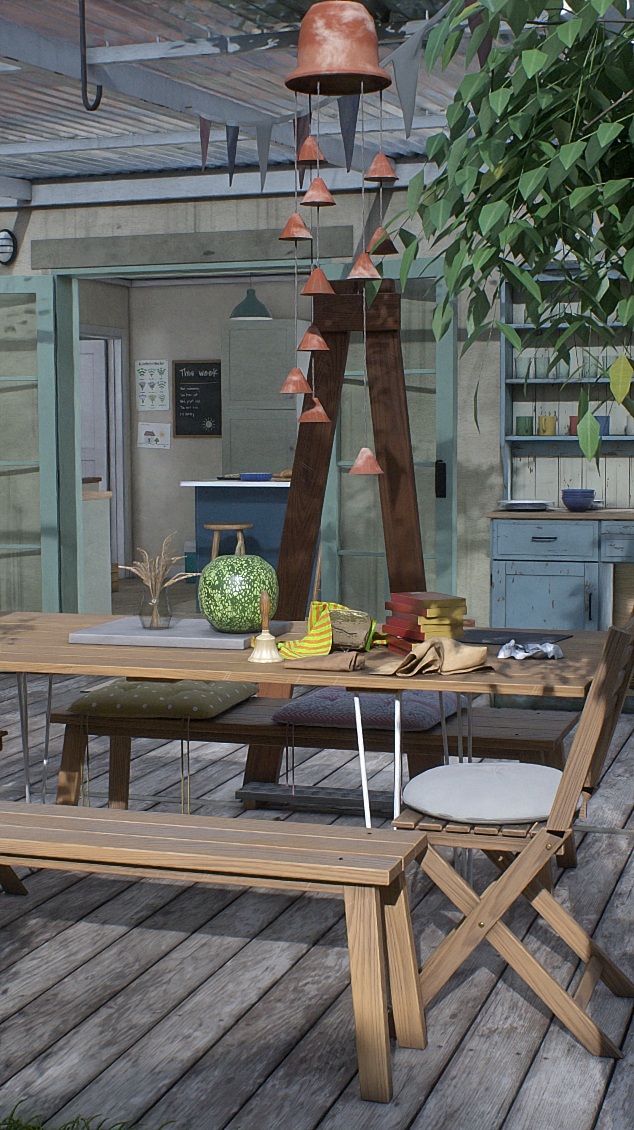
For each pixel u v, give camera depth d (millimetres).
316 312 5293
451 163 1809
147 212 8057
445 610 3647
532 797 3306
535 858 3234
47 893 4426
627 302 2024
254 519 10854
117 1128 2932
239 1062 3239
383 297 5220
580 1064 3215
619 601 7485
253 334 12604
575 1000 3323
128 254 8101
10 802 3555
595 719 3173
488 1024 3438
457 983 3690
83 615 4545
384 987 3063
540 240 1902
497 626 7236
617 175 2167
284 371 12552
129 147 6457
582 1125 2933
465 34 4152
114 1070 3199
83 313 12708
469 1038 3360
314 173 7730
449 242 7603
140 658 3697
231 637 3859
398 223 7670
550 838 3221
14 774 5949
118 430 13455
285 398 12568
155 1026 3434
